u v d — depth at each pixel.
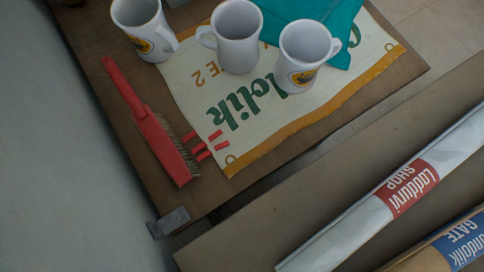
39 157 0.274
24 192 0.226
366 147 0.447
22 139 0.265
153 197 0.507
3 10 0.402
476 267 0.399
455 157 0.395
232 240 0.411
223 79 0.567
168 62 0.578
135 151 0.530
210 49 0.542
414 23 1.506
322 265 0.359
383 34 0.592
